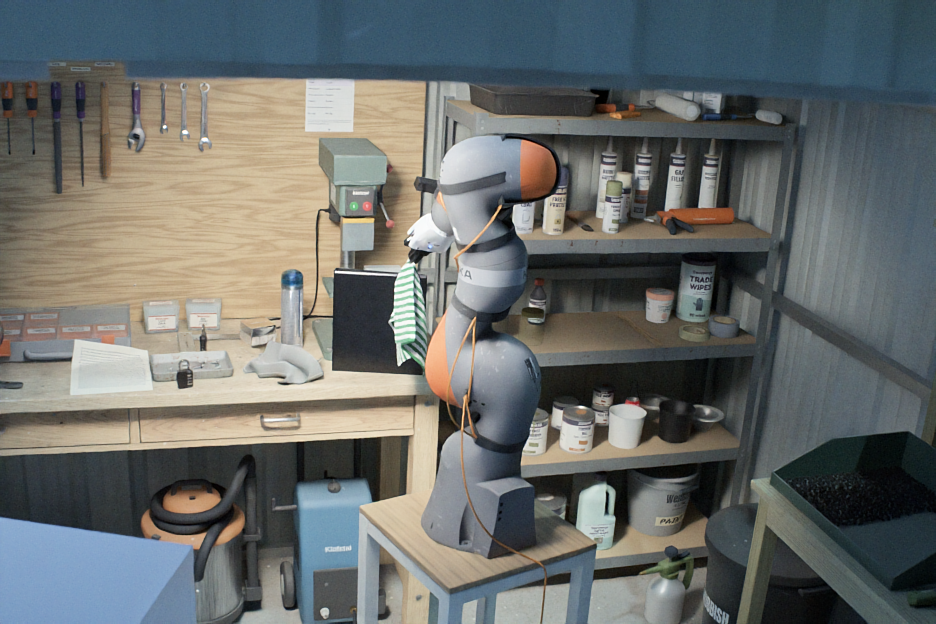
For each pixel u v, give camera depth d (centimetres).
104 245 319.1
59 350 293.8
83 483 348.3
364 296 293.4
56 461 341.9
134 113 306.0
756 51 71.1
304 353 292.8
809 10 71.2
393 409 303.0
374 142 331.8
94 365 292.6
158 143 313.9
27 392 271.9
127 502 353.2
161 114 308.4
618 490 405.1
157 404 277.6
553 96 308.6
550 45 67.2
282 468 364.6
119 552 155.9
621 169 363.1
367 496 326.2
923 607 205.5
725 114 327.7
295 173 328.2
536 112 309.2
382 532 229.2
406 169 337.3
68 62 299.4
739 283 369.4
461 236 207.1
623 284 377.4
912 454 262.2
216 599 316.3
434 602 350.3
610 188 325.5
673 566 339.2
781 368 352.3
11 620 137.1
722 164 367.4
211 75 65.1
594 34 66.3
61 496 346.2
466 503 220.8
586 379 386.9
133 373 289.1
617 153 362.3
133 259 322.9
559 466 344.0
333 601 326.0
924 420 283.9
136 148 308.8
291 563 341.5
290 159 326.4
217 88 313.5
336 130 327.1
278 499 368.1
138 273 324.7
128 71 63.6
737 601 292.2
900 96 78.8
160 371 291.1
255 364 292.0
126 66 63.5
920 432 285.2
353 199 298.8
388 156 334.4
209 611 316.3
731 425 388.5
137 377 286.6
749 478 375.2
